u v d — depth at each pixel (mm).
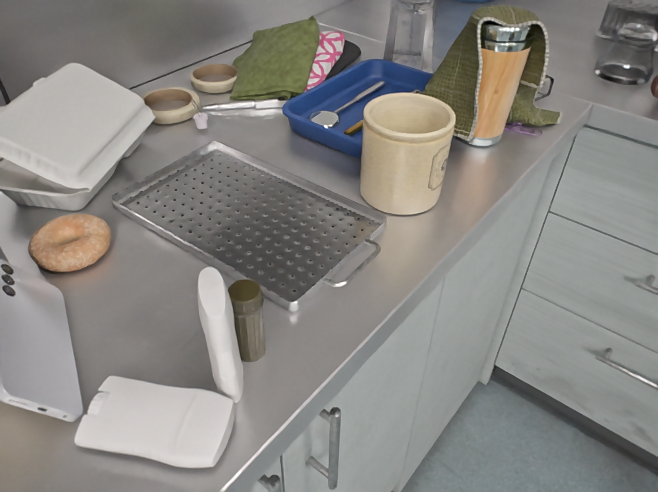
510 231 1048
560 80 988
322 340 527
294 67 896
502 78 728
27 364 443
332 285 566
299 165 763
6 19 745
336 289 579
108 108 720
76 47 836
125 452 423
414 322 792
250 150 792
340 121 854
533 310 1296
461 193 717
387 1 1323
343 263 598
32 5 763
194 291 574
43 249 586
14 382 417
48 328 500
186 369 499
